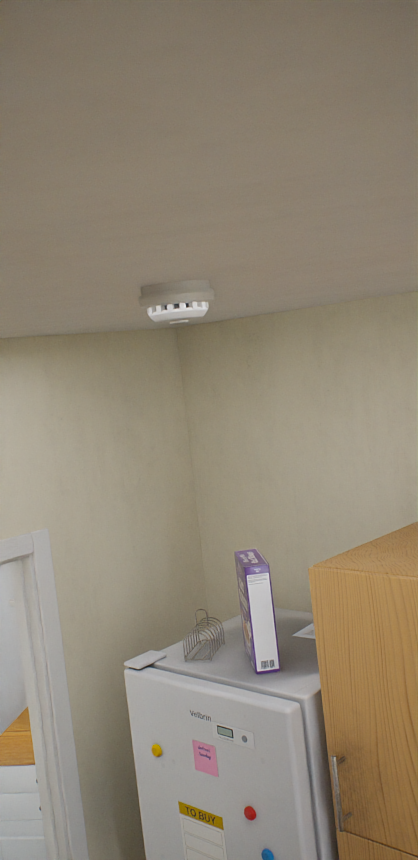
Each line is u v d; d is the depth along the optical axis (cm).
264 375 263.6
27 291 117.2
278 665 212.6
